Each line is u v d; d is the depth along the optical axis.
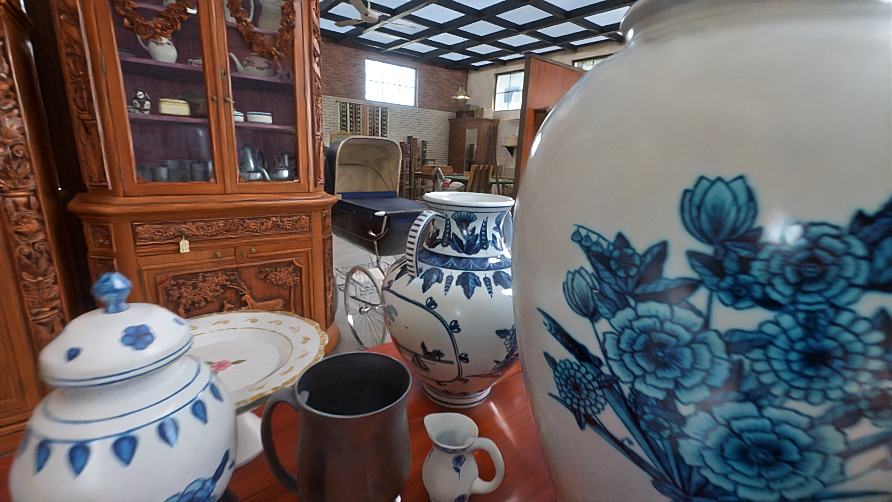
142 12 1.573
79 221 1.871
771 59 0.197
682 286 0.208
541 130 0.320
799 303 0.185
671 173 0.208
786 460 0.213
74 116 1.513
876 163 0.172
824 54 0.189
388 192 2.638
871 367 0.185
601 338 0.247
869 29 0.190
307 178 2.005
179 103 1.697
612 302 0.236
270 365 0.516
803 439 0.205
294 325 0.595
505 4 5.668
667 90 0.220
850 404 0.193
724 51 0.211
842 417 0.196
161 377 0.262
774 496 0.226
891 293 0.175
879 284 0.175
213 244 1.770
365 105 8.702
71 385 0.227
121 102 1.497
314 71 1.920
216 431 0.277
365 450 0.372
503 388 0.702
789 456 0.211
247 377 0.487
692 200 0.202
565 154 0.266
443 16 6.475
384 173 2.796
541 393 0.324
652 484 0.259
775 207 0.184
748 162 0.189
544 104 4.624
